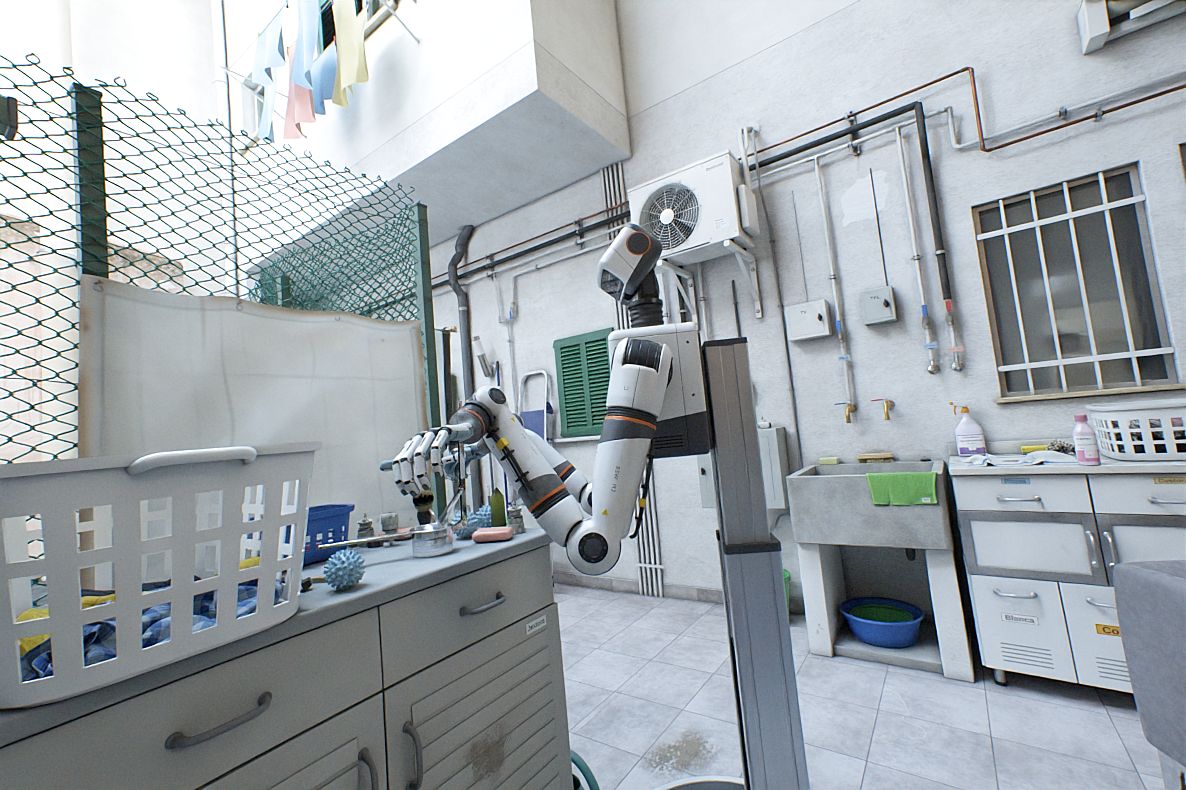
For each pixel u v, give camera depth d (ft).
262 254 4.534
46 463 1.821
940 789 5.090
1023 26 7.942
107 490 1.947
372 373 5.090
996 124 8.089
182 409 3.836
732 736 6.161
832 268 9.315
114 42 16.121
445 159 11.382
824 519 7.771
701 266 10.986
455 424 2.795
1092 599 6.152
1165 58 7.093
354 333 4.973
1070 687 6.627
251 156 16.713
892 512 7.244
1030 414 7.784
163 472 2.077
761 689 3.302
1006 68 8.040
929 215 8.574
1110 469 6.035
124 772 2.046
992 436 8.042
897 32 8.902
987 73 8.172
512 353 14.247
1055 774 5.197
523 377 13.788
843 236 9.346
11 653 1.825
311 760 2.573
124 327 3.641
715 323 10.783
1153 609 3.956
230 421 3.957
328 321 4.794
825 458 9.273
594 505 2.791
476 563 3.524
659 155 11.620
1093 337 7.438
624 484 2.793
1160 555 5.869
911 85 8.762
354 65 10.651
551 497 2.806
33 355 13.492
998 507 6.661
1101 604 6.022
